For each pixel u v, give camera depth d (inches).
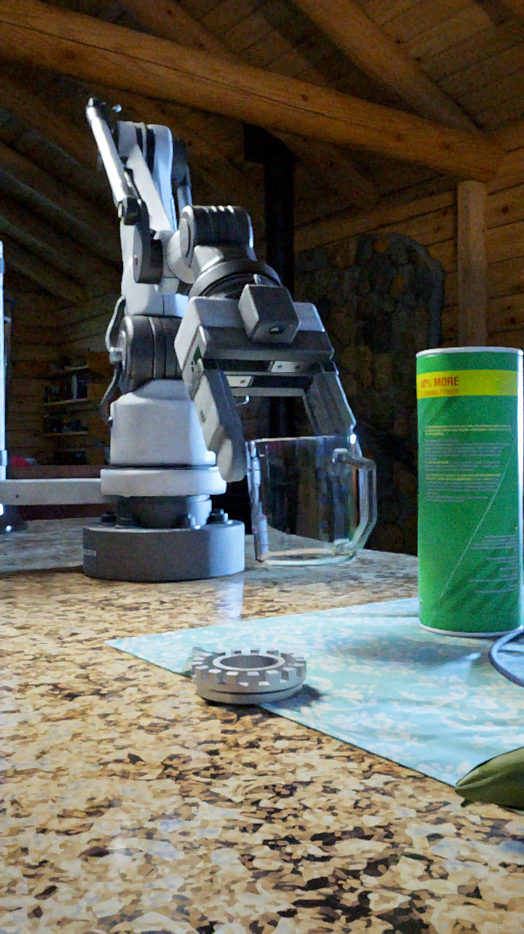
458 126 174.76
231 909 9.03
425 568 22.43
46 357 368.20
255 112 145.52
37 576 33.44
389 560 37.22
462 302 180.62
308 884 9.54
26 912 9.00
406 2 157.58
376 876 9.70
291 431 204.43
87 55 127.55
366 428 206.42
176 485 32.44
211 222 26.36
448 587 21.84
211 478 33.32
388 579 31.82
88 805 11.74
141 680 18.14
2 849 10.45
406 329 195.84
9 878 9.73
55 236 302.81
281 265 203.28
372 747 13.78
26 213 297.31
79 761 13.41
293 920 8.81
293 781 12.53
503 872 9.76
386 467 201.70
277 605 26.73
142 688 17.52
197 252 26.11
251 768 13.06
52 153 257.37
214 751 13.81
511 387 21.77
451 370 21.68
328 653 20.23
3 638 22.34
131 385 33.32
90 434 337.77
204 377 22.87
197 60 137.05
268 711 15.90
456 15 156.24
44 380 368.21
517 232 174.05
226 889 9.45
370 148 160.83
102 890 9.45
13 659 20.07
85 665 19.45
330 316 218.68
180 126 215.76
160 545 31.68
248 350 23.41
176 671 18.63
